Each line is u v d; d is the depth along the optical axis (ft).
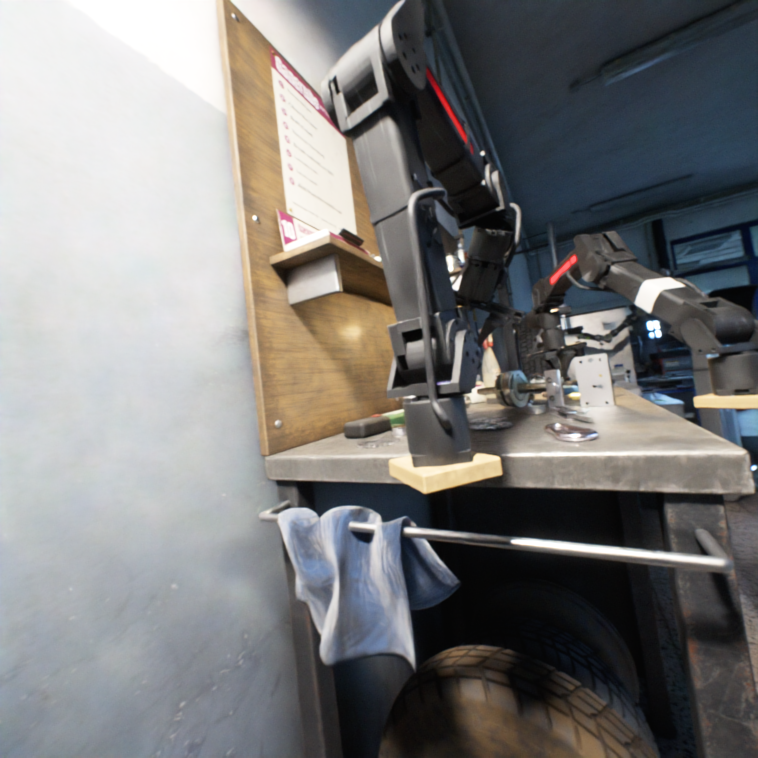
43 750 1.106
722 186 17.763
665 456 1.081
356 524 1.450
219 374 1.834
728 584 1.039
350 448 1.849
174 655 1.470
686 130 12.824
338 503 2.552
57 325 1.276
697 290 1.962
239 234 2.010
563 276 2.788
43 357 1.230
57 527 1.203
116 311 1.450
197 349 1.744
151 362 1.544
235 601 1.743
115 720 1.272
